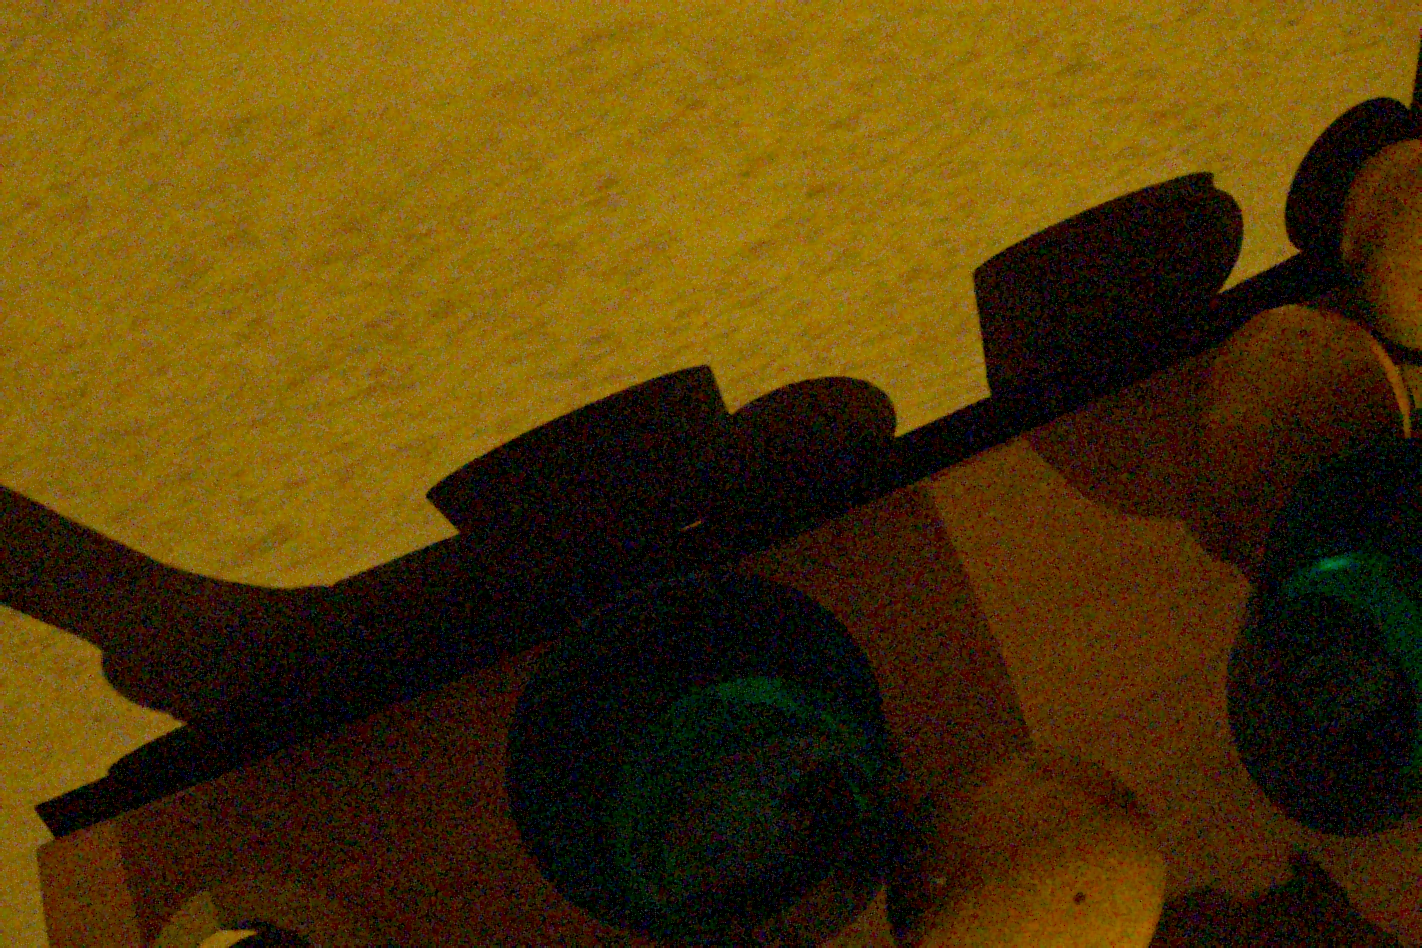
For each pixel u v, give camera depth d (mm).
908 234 298
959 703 321
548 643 366
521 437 315
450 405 296
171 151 207
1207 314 374
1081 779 244
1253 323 286
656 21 223
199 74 196
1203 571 319
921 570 344
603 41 223
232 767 412
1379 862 261
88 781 389
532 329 284
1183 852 282
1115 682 311
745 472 362
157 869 361
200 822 366
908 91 258
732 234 279
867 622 341
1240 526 295
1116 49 263
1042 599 329
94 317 232
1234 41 270
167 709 366
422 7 203
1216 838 281
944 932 235
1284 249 357
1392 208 287
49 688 335
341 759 364
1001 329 344
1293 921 262
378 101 217
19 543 278
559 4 213
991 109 270
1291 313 278
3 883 442
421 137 228
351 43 204
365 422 290
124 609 316
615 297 284
